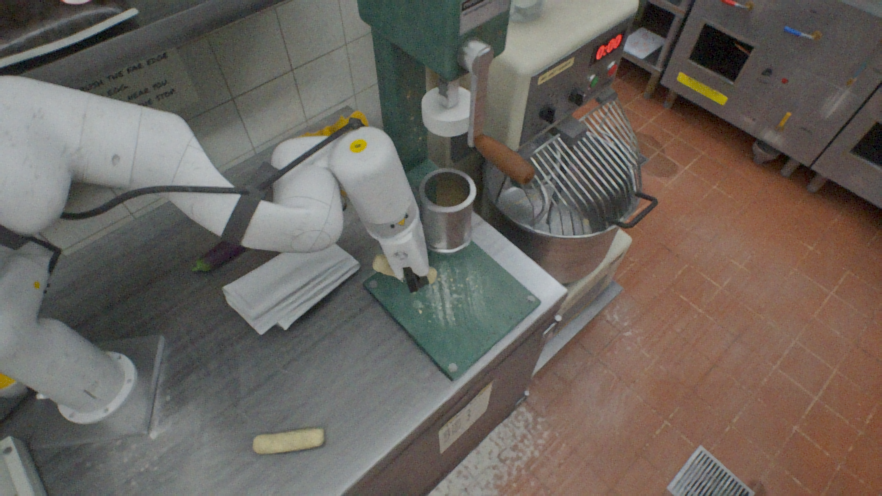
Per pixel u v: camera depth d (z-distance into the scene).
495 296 1.007
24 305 0.675
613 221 1.208
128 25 0.656
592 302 1.808
